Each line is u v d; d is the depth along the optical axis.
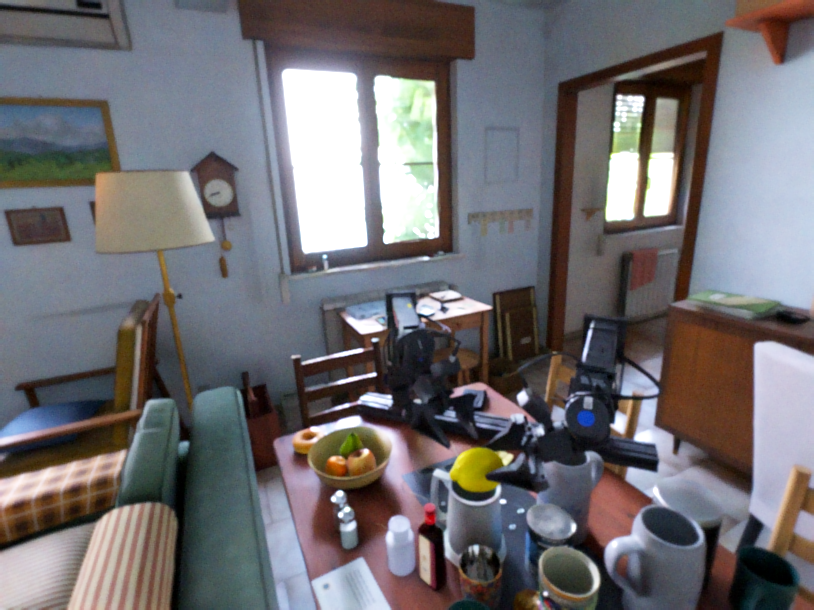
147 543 0.764
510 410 1.398
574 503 0.831
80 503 1.338
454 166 3.083
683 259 2.431
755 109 2.006
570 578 0.692
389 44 2.574
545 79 3.178
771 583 0.659
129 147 2.186
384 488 1.063
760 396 1.271
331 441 1.186
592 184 3.640
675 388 2.133
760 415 1.287
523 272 3.529
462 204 3.126
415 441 1.253
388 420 1.374
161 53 2.153
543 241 3.467
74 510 1.335
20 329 2.159
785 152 1.927
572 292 3.833
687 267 2.417
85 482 1.355
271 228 2.584
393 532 0.813
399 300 1.083
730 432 1.918
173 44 2.166
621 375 0.782
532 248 3.512
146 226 1.389
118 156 2.170
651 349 3.661
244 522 0.919
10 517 1.263
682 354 2.073
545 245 3.453
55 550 1.166
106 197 1.378
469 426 0.799
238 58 2.305
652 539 0.653
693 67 3.771
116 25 1.920
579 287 3.857
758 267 2.098
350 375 2.822
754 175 2.053
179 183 1.471
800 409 1.141
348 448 1.118
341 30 2.443
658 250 4.076
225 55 2.276
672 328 2.101
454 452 1.193
